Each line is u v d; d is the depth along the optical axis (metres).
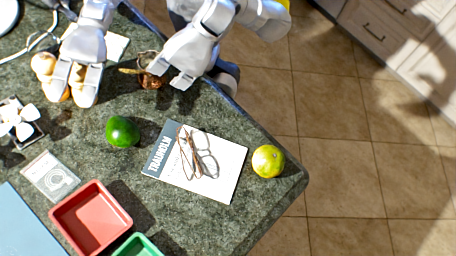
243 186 0.838
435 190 2.050
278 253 1.706
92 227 0.729
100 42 0.717
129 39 0.946
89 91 0.685
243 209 0.814
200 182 0.813
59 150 0.783
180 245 0.753
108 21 0.756
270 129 1.990
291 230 1.767
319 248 1.759
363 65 2.348
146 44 0.950
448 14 1.803
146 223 0.757
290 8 2.429
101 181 0.774
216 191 0.812
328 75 2.248
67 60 0.696
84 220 0.731
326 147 2.017
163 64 0.694
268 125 1.998
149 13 2.155
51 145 0.784
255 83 2.103
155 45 0.955
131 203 0.768
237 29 2.250
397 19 2.024
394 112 2.233
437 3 1.820
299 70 2.215
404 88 2.338
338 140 2.055
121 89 0.878
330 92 2.193
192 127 0.875
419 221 1.942
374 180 1.991
